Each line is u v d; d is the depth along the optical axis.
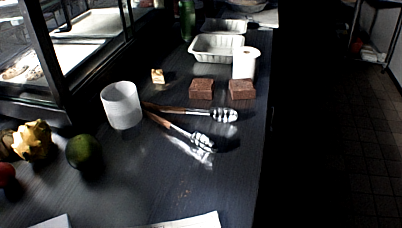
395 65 2.302
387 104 2.051
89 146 0.444
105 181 0.458
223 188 0.441
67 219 0.378
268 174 1.558
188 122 0.582
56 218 0.378
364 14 3.252
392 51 2.380
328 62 2.664
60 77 0.489
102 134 0.559
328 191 1.423
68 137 0.554
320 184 1.469
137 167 0.484
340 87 2.278
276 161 1.636
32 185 0.446
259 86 0.685
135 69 0.786
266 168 1.595
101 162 0.495
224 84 0.698
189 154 0.507
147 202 0.422
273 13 1.139
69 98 0.526
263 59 0.805
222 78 0.722
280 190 1.460
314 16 3.931
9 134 0.505
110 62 0.657
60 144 0.536
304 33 3.323
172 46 0.906
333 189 1.431
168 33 1.009
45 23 0.423
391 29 2.405
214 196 0.429
